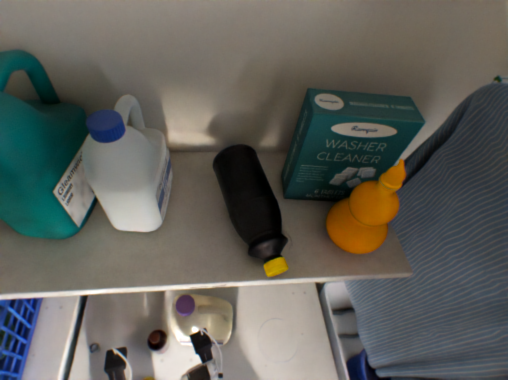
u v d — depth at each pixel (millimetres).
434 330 600
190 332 656
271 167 625
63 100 504
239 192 471
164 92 510
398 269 507
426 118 618
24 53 380
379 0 422
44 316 781
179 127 576
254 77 503
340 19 439
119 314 803
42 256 459
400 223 681
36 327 763
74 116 432
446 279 572
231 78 501
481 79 550
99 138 344
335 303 1231
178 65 473
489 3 440
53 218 428
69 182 434
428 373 595
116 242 485
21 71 457
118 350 542
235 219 469
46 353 731
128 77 482
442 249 558
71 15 400
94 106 520
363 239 460
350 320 1275
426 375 602
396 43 477
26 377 697
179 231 510
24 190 368
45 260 455
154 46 445
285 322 834
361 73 516
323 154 475
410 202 648
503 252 442
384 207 418
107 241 485
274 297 874
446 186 558
